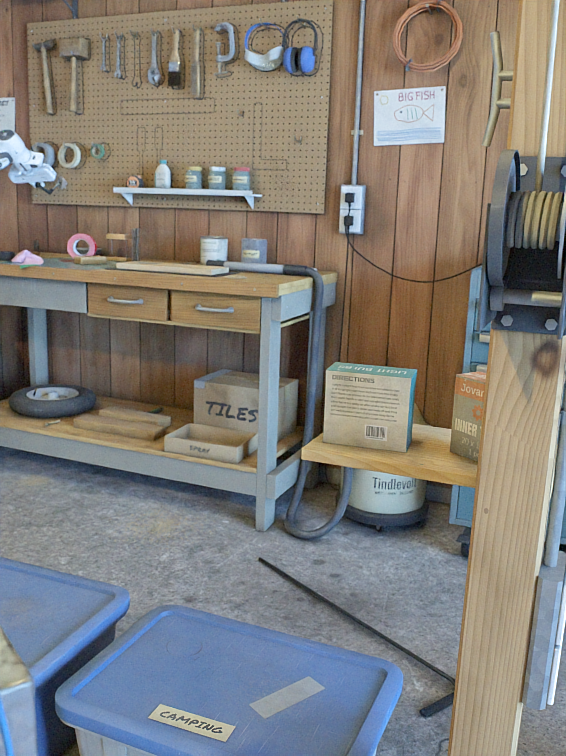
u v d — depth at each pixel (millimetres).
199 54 3032
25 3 3333
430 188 2809
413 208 2848
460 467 1063
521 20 817
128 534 2642
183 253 3267
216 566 2433
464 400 1096
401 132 2808
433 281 2778
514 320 878
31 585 1729
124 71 3178
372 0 2756
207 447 2739
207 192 3032
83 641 1518
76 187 3383
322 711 1331
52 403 3152
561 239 711
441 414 2961
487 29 2625
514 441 910
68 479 3138
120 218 3356
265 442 2635
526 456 908
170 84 3062
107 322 3490
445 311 2877
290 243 3067
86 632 1535
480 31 2635
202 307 2581
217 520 2788
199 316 2638
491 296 798
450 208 2795
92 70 3236
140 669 1433
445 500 3023
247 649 1513
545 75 761
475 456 1088
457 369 2902
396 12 2731
